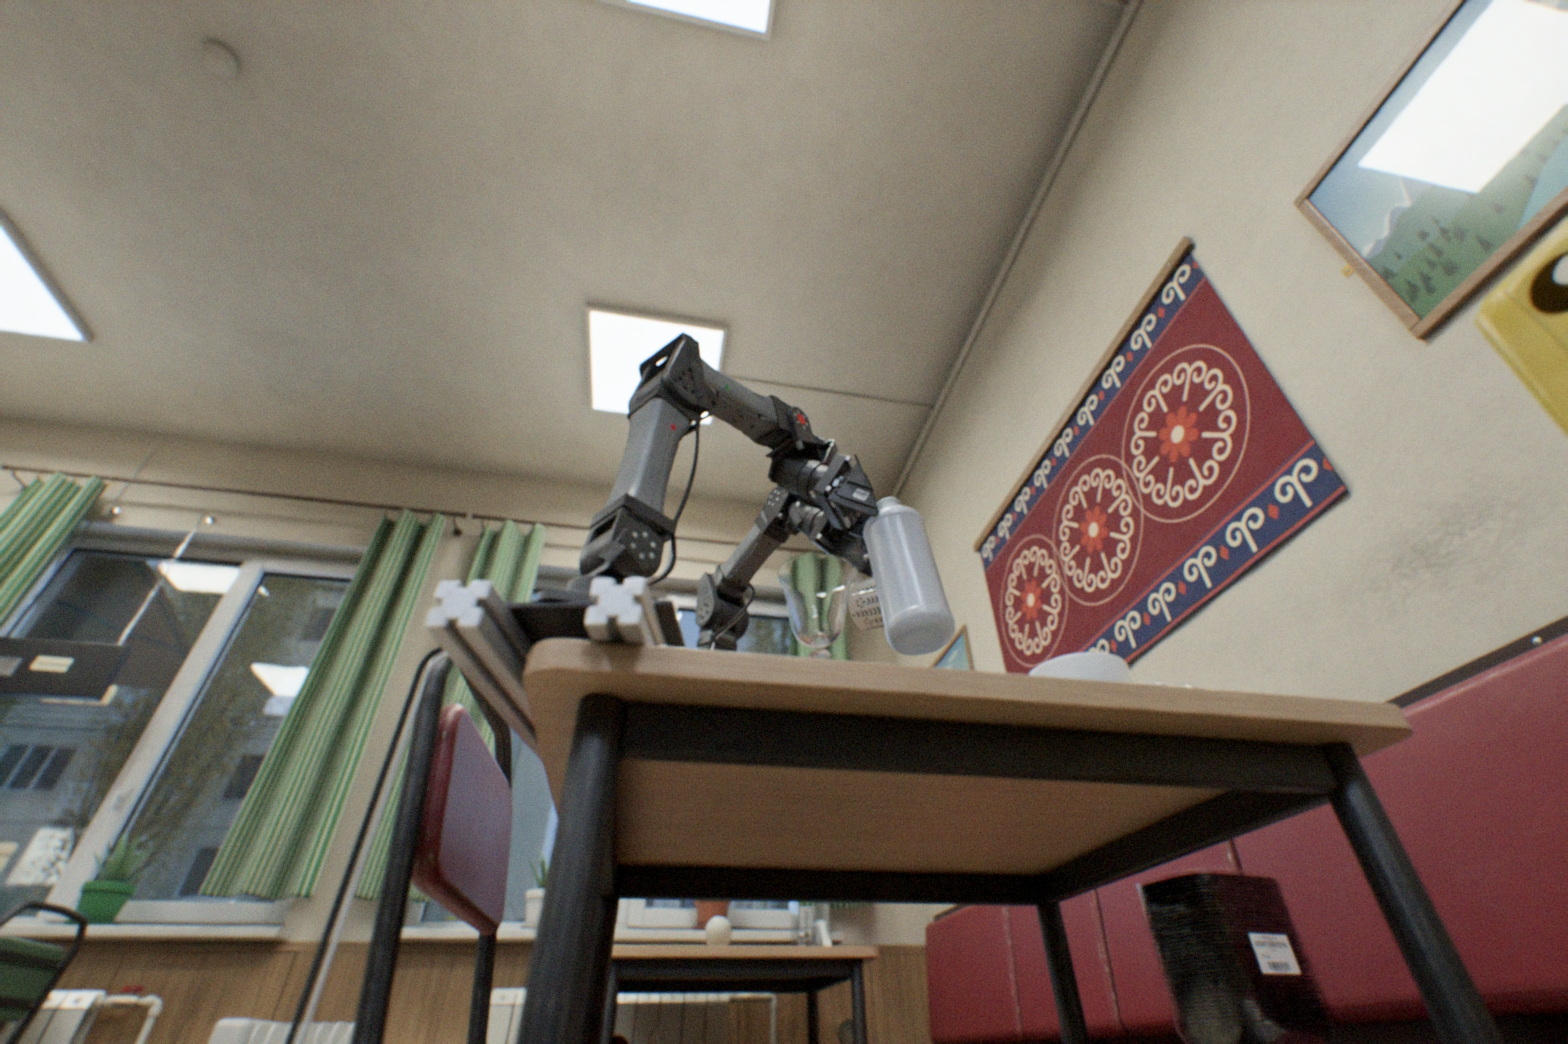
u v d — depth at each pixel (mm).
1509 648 946
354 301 2883
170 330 2979
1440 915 934
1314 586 1275
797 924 2392
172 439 3453
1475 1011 521
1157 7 1955
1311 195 1370
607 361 3109
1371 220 1239
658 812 791
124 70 2206
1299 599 1303
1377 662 1147
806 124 2371
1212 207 1648
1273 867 1199
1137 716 592
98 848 2491
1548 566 937
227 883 2356
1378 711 633
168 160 2425
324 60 2194
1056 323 2315
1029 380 2457
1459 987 530
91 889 2259
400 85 2254
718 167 2480
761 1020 2490
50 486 3014
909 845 936
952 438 3117
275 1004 2253
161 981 2232
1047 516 2219
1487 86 1074
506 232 2658
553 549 3512
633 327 2968
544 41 2165
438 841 603
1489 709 920
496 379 3224
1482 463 1028
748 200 2577
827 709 567
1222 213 1614
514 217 2611
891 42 2185
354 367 3154
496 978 2410
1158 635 1657
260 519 3287
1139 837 887
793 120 2360
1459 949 905
